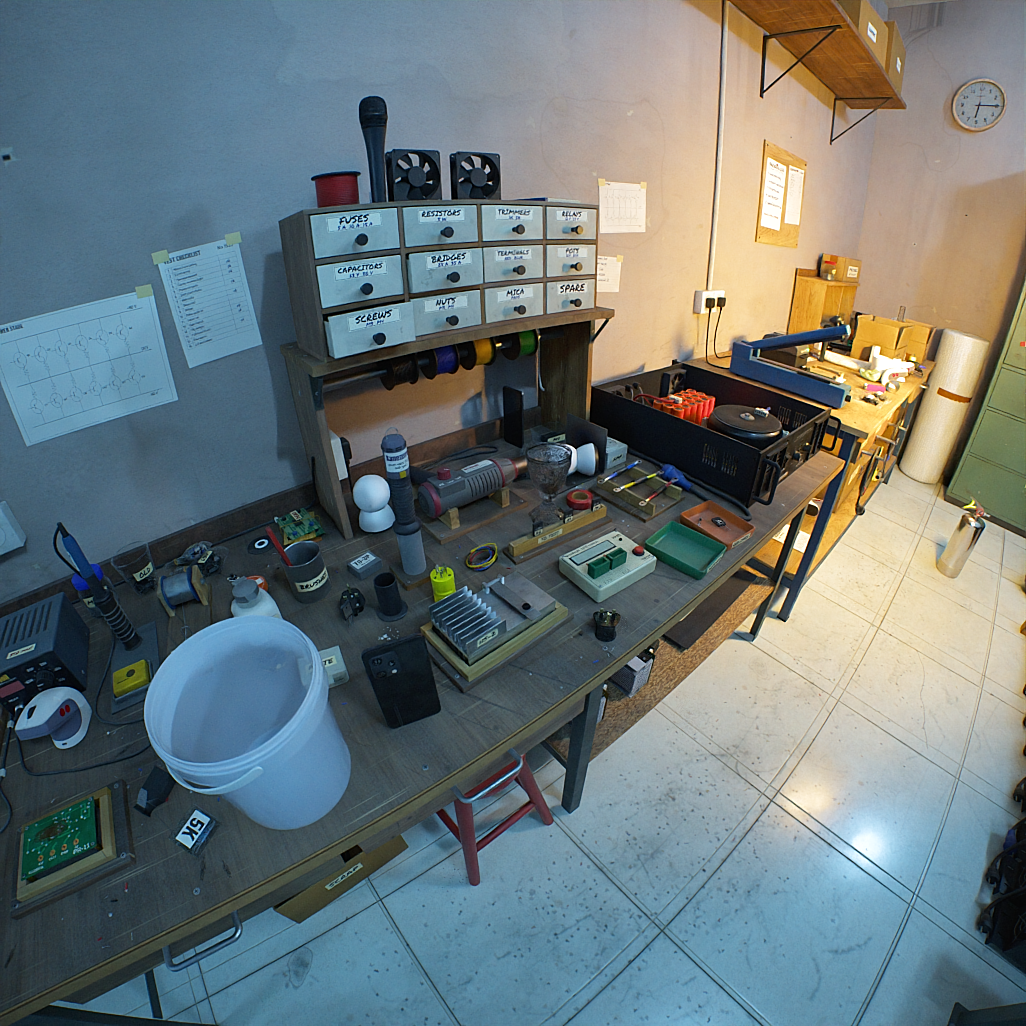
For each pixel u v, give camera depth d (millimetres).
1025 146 1598
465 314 818
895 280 2561
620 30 957
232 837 427
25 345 555
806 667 1515
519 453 1248
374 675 505
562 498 1054
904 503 2433
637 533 937
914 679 1395
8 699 483
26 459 620
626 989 756
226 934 811
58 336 587
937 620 1623
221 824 439
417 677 541
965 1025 529
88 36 413
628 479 1105
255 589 666
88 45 419
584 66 959
